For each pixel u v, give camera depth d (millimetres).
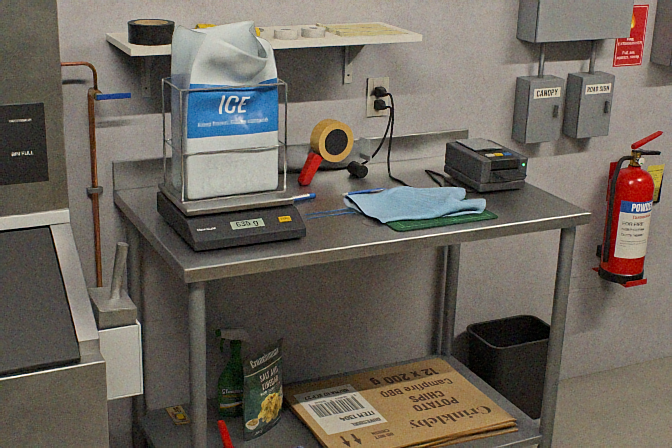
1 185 2165
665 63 3433
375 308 3329
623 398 3668
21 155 2163
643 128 3581
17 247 2177
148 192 2804
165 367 3067
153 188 2839
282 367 2970
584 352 3795
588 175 3540
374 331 3356
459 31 3143
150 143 2832
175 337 3050
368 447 2824
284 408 3081
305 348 3260
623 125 3538
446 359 3415
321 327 3262
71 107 2708
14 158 2159
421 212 2660
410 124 3170
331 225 2594
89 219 2824
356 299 3286
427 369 3268
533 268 3563
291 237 2475
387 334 3382
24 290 2121
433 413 3008
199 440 2471
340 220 2632
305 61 2954
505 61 3249
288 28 2705
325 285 3219
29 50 2108
